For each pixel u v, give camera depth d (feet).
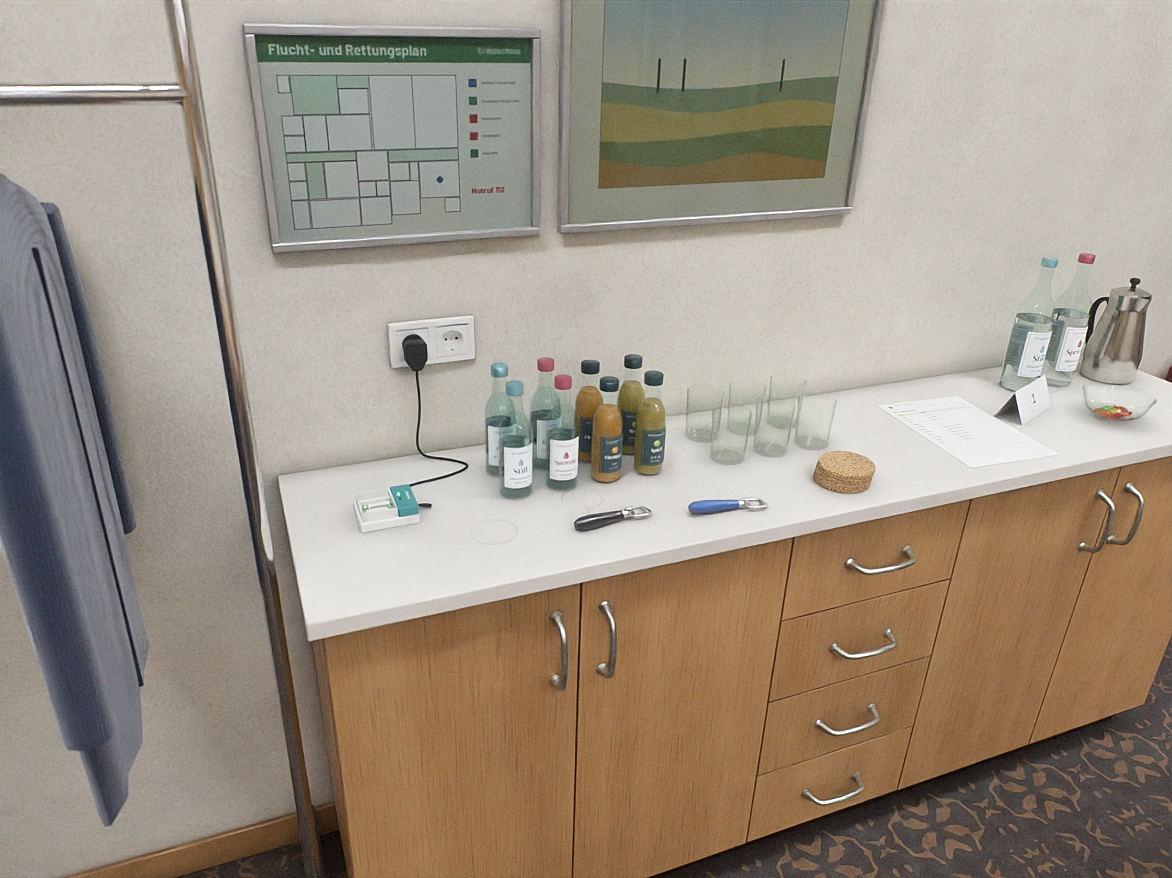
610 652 4.580
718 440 5.687
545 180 4.997
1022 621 6.145
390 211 4.715
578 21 4.667
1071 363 6.568
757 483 5.180
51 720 5.253
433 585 4.192
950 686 6.149
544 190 5.020
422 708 4.443
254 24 4.097
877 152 5.755
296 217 4.550
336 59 4.313
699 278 5.650
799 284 5.966
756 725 5.516
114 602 3.843
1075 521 5.880
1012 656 6.285
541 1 4.587
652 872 5.755
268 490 5.156
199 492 5.005
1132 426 6.043
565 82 4.743
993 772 7.072
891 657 5.748
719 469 5.326
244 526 5.195
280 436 5.046
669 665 4.990
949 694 6.186
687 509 4.889
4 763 5.256
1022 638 6.235
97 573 3.584
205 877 6.056
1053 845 6.460
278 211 4.505
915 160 5.895
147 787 5.702
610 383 4.884
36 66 3.908
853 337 6.342
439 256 4.952
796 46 5.193
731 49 5.050
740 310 5.874
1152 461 5.922
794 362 6.234
